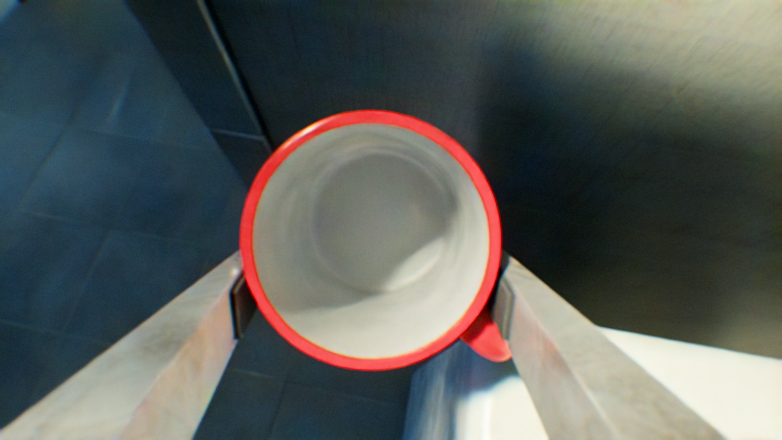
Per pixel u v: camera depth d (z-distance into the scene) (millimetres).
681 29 208
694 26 205
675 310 625
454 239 195
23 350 1048
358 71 280
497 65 253
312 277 186
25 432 68
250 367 1046
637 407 78
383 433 996
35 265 1134
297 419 1003
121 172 1249
